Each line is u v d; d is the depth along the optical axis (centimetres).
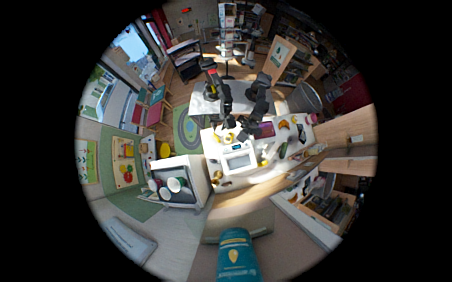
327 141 43.8
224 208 33.8
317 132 57.2
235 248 6.1
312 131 63.7
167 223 20.4
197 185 40.9
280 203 23.2
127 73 42.6
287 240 6.9
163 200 35.0
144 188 51.2
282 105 149.2
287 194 26.9
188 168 39.8
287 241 6.6
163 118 160.0
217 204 40.6
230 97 37.8
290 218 13.7
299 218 11.1
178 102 165.1
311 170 34.8
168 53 69.2
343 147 23.8
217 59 190.5
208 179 65.7
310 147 59.3
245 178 58.3
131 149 73.4
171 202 33.9
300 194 21.5
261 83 39.0
